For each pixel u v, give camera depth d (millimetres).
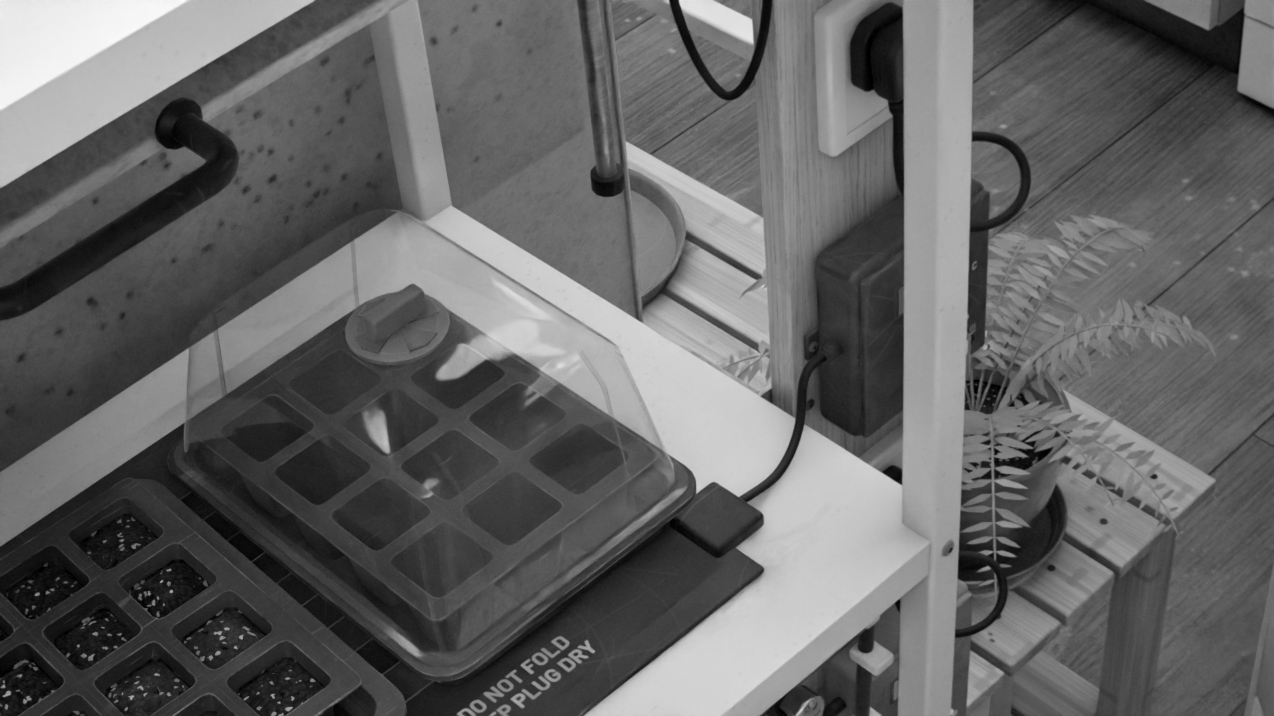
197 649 1101
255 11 686
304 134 1335
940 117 957
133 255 1295
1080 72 2815
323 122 1340
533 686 1111
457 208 1453
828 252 1166
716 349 1911
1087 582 1684
